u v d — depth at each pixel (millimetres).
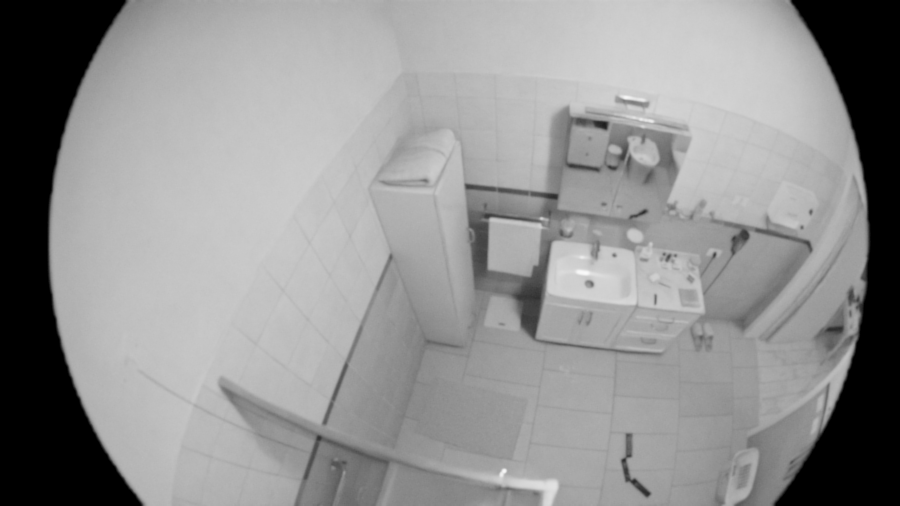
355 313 1591
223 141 740
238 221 844
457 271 2080
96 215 390
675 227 2028
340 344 1475
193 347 698
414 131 1993
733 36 1030
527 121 1767
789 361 2188
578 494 1979
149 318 558
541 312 2394
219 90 682
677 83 1351
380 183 1569
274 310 1025
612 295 2236
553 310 2314
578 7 1237
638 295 2066
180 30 487
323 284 1303
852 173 883
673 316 2049
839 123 860
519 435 2335
